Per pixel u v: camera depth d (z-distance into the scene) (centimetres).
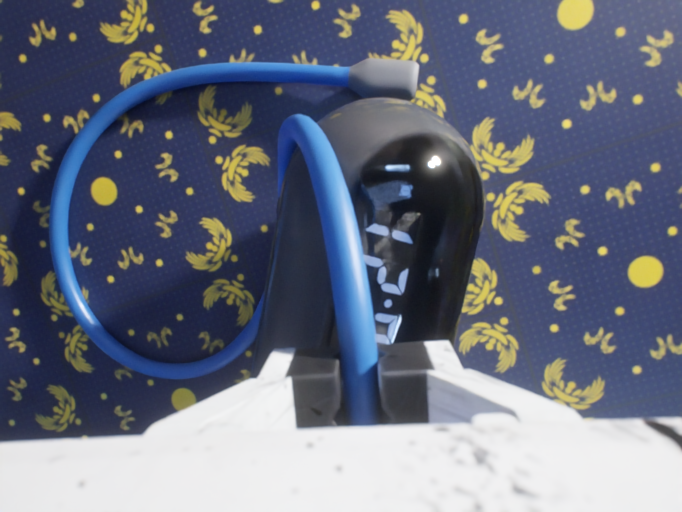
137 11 20.2
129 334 22.4
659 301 19.0
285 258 14.5
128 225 21.6
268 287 15.3
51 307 22.7
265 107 20.0
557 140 18.6
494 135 18.9
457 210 16.6
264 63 19.1
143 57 20.4
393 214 15.5
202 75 19.4
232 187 20.7
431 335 17.4
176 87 19.9
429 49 18.8
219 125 20.4
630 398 19.7
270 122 20.1
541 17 18.1
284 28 19.4
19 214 22.2
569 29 18.0
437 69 18.9
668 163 18.2
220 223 21.0
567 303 19.5
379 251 15.6
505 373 20.2
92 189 21.6
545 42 18.2
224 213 20.9
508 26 18.3
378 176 15.0
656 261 18.8
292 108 19.8
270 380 7.9
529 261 19.4
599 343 19.5
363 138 13.3
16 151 21.8
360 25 19.0
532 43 18.3
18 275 22.7
